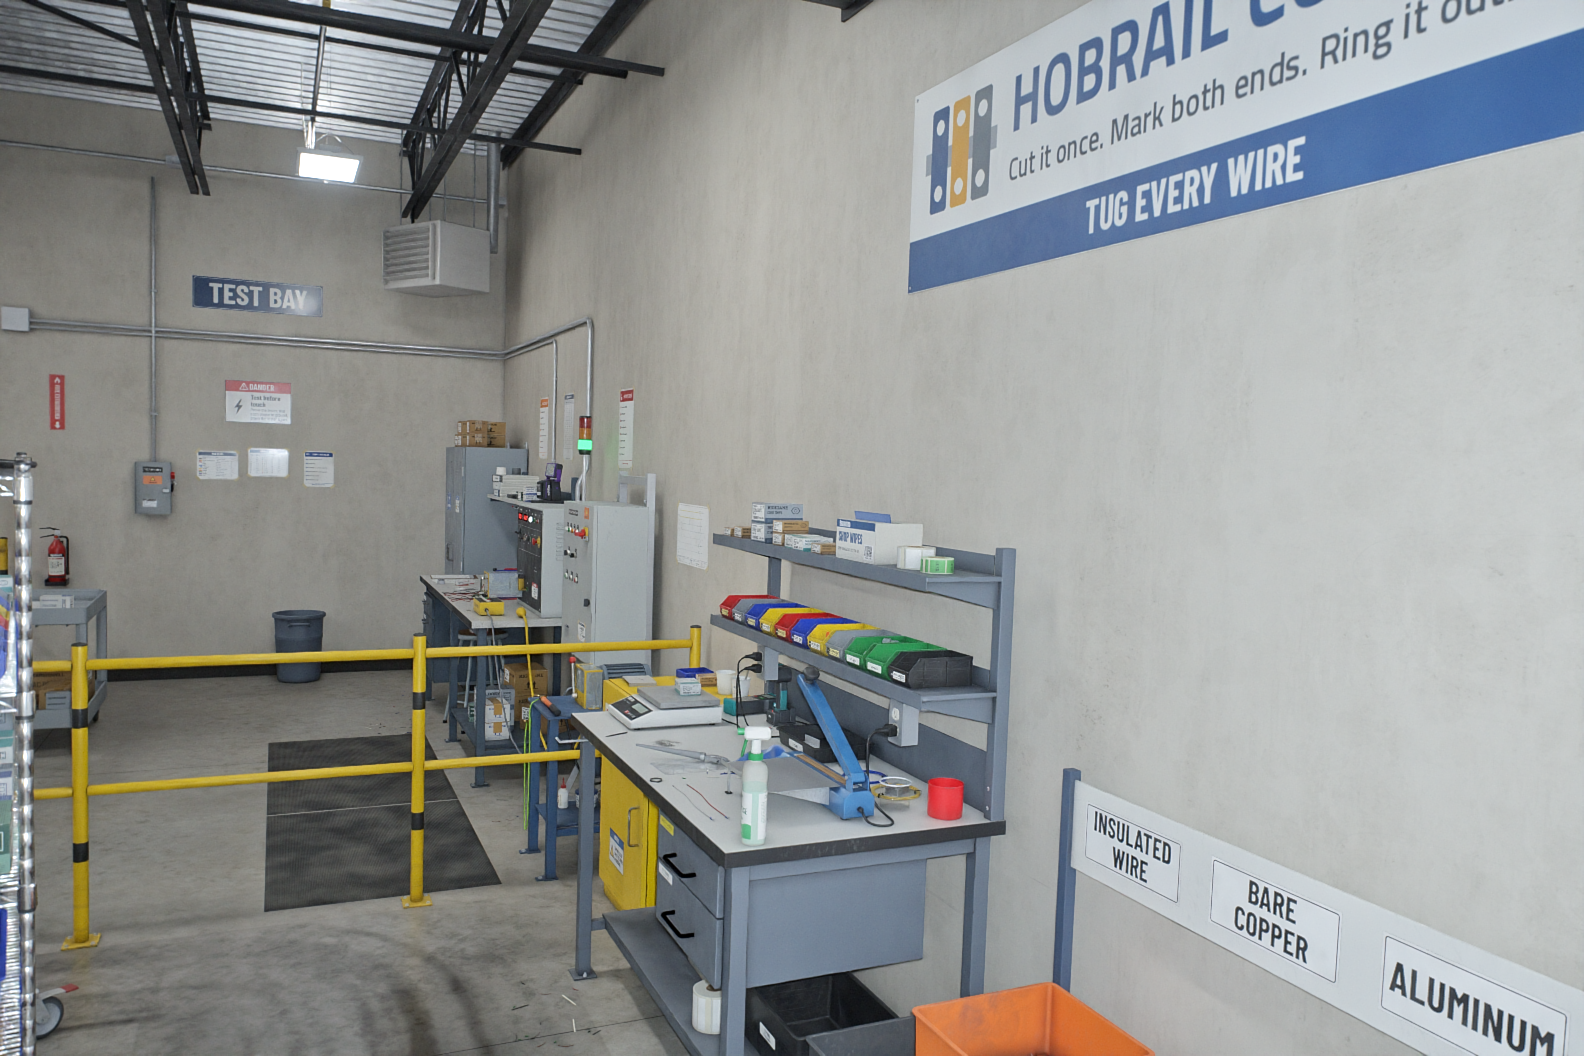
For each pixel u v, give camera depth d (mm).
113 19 6630
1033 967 2881
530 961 4090
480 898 4652
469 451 8480
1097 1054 2435
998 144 3028
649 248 5876
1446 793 1867
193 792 5931
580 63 6141
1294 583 2148
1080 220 2717
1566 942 1693
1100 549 2653
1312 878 2018
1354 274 2031
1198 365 2374
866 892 2839
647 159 5915
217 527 8797
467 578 8141
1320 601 2094
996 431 3038
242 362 8785
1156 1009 2479
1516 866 1762
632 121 6167
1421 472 1910
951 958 3229
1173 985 2432
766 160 4475
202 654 8817
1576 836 1681
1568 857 1691
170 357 8585
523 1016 3688
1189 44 2395
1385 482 1972
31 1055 2145
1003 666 2885
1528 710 1746
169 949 4087
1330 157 2073
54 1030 3501
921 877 2902
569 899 4673
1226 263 2305
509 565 8661
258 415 8855
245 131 8680
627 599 5510
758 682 4527
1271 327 2200
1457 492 1852
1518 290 1762
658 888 3086
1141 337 2530
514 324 9205
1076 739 2730
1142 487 2525
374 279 9128
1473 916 1824
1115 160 2605
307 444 9015
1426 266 1904
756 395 4558
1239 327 2273
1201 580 2363
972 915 2930
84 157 8271
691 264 5280
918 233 3404
